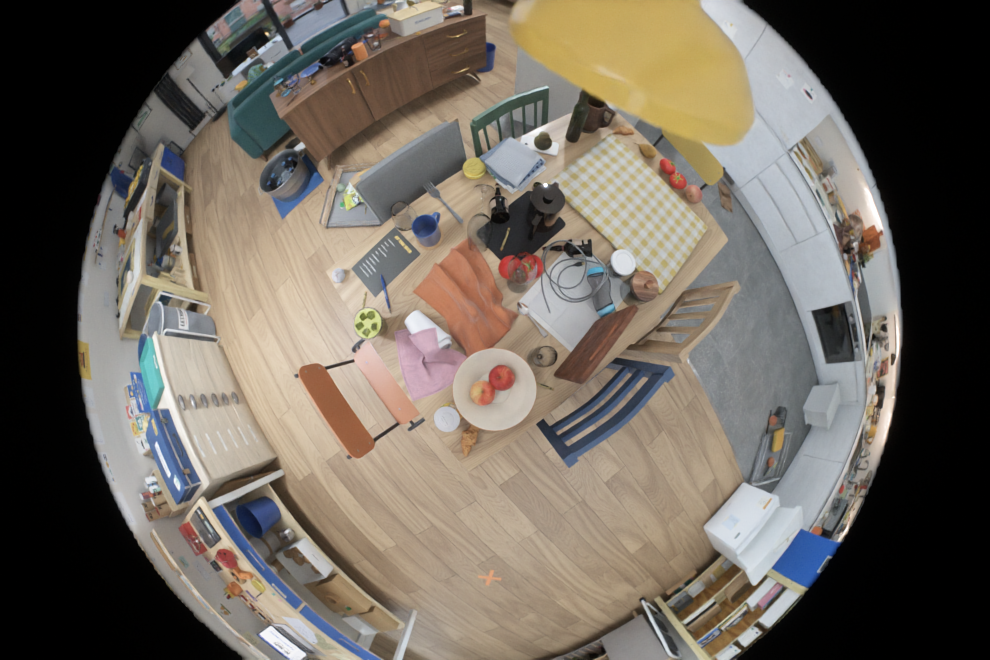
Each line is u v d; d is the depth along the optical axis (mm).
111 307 833
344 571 1644
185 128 1782
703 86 168
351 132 1693
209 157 2017
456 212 1103
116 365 799
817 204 1024
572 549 1675
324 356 1803
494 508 1713
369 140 1952
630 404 885
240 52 1430
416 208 1105
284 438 1749
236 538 898
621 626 1422
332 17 2282
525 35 218
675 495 1701
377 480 1729
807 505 1020
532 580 1649
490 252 1087
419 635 1570
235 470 1223
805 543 677
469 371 998
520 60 1344
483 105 1976
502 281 1077
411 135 1950
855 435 848
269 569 934
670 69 168
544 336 1055
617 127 1148
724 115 186
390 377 1345
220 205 1934
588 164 1108
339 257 1863
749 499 1434
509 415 982
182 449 927
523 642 1562
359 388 1785
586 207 1088
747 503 1419
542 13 187
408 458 1745
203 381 1368
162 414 890
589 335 980
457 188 1112
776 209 1490
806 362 1774
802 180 1050
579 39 185
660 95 193
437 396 1042
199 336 1607
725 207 1894
